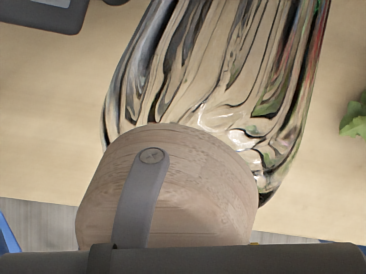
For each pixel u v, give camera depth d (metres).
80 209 0.231
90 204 0.227
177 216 0.221
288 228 0.620
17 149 0.512
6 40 0.474
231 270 0.148
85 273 0.148
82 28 0.487
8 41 0.475
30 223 1.561
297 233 0.626
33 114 0.504
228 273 0.148
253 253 0.154
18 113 0.500
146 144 0.229
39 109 0.504
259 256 0.153
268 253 0.154
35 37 0.480
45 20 0.445
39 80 0.494
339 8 0.541
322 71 0.562
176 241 0.228
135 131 0.236
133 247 0.205
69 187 0.539
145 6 0.494
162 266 0.150
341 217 0.633
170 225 0.224
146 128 0.234
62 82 0.500
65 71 0.497
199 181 0.221
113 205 0.223
